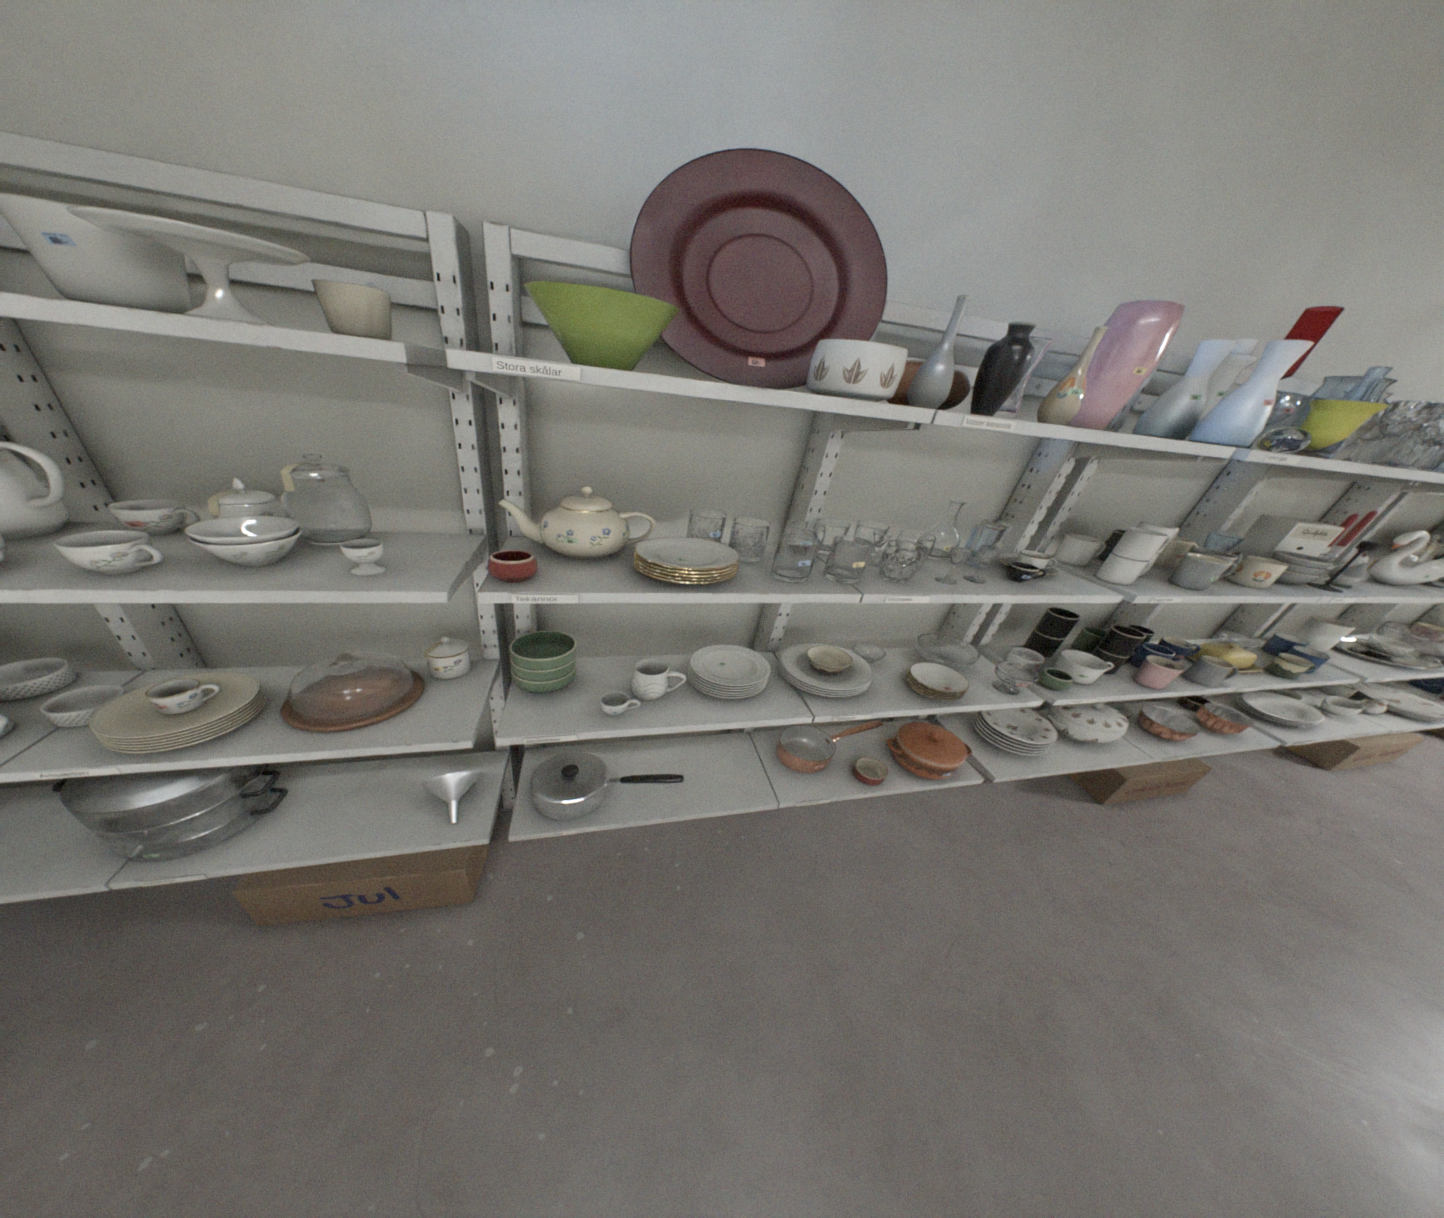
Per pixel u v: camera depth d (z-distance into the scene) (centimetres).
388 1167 76.0
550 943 108.3
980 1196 80.2
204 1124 78.0
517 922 111.6
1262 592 116.1
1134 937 125.1
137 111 60.3
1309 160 94.1
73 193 62.9
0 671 82.9
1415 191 102.4
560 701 97.1
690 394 59.3
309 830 98.7
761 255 75.5
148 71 58.7
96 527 74.3
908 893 129.4
